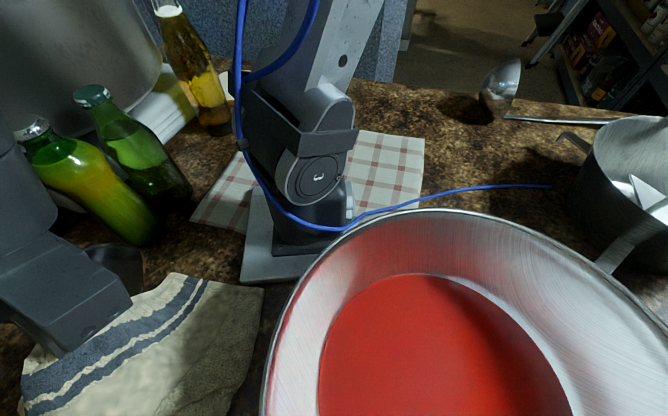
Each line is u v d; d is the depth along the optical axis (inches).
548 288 8.40
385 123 18.45
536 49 94.74
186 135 17.96
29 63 9.90
